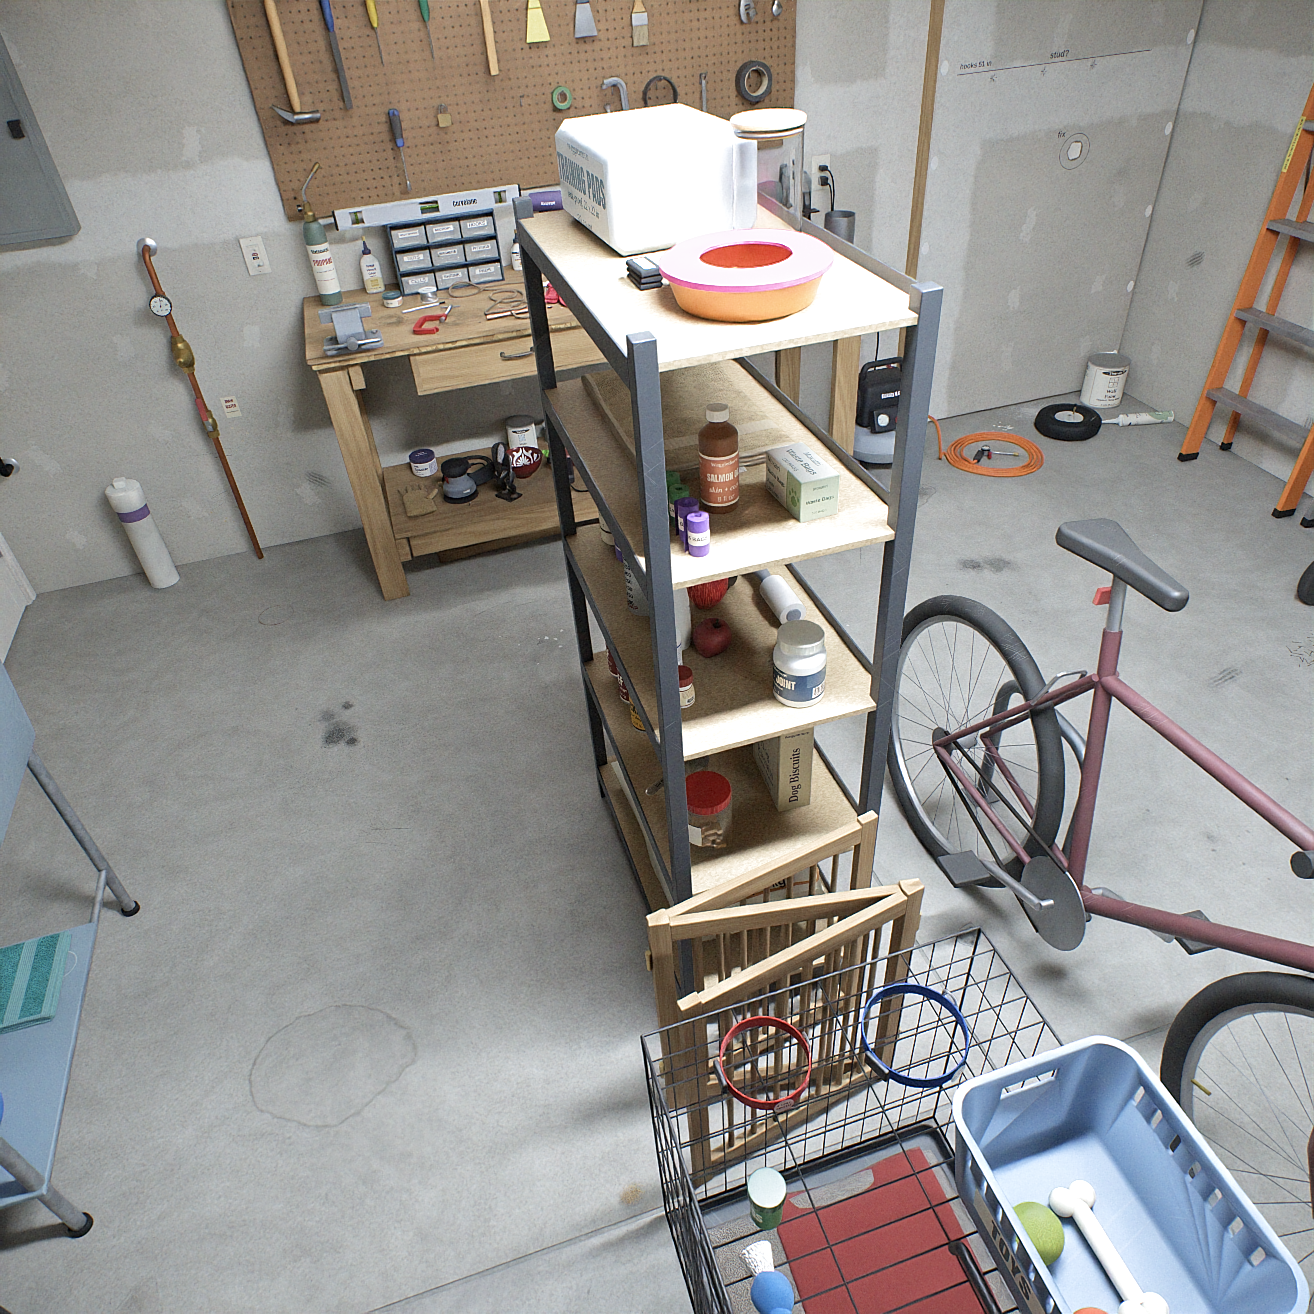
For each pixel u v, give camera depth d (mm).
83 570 3555
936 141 3453
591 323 1263
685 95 3190
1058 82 3459
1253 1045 1915
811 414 4091
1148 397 4160
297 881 2405
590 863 2388
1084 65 3450
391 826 2529
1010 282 3883
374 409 3524
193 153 2904
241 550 3692
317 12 2773
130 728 2914
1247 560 3218
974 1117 1137
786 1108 1260
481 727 2813
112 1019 2131
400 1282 1683
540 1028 2046
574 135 1479
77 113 2766
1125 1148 1154
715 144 1377
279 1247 1741
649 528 1230
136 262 3027
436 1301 1656
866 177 3560
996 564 3296
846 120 3418
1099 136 3627
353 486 3084
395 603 3351
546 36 2956
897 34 3299
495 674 3003
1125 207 3837
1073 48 3403
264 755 2779
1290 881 2212
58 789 2101
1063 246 3858
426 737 2794
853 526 1381
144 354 3189
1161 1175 1100
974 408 4199
